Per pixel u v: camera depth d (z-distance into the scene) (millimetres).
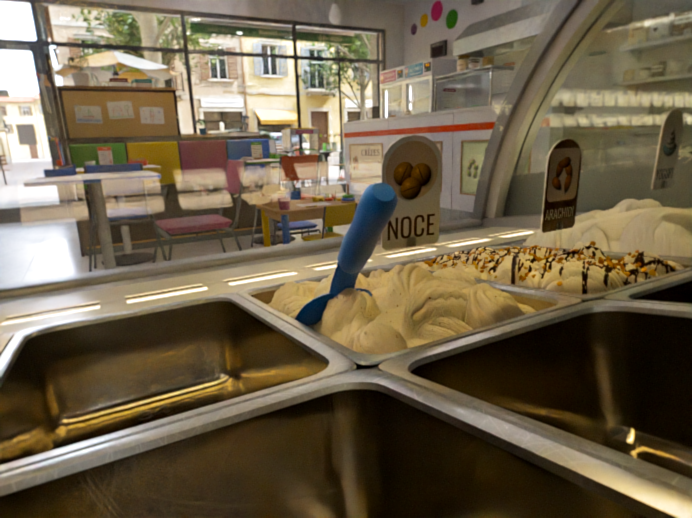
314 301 464
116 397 571
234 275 815
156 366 592
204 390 609
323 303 470
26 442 407
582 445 183
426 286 434
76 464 232
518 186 1225
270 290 660
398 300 467
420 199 488
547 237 795
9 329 562
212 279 793
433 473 246
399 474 277
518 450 192
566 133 3340
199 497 257
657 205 761
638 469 163
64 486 229
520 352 373
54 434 514
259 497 272
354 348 393
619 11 4759
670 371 373
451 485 233
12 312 665
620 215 723
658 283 470
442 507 242
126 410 569
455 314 422
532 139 1204
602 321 411
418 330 415
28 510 222
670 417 376
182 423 261
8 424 367
